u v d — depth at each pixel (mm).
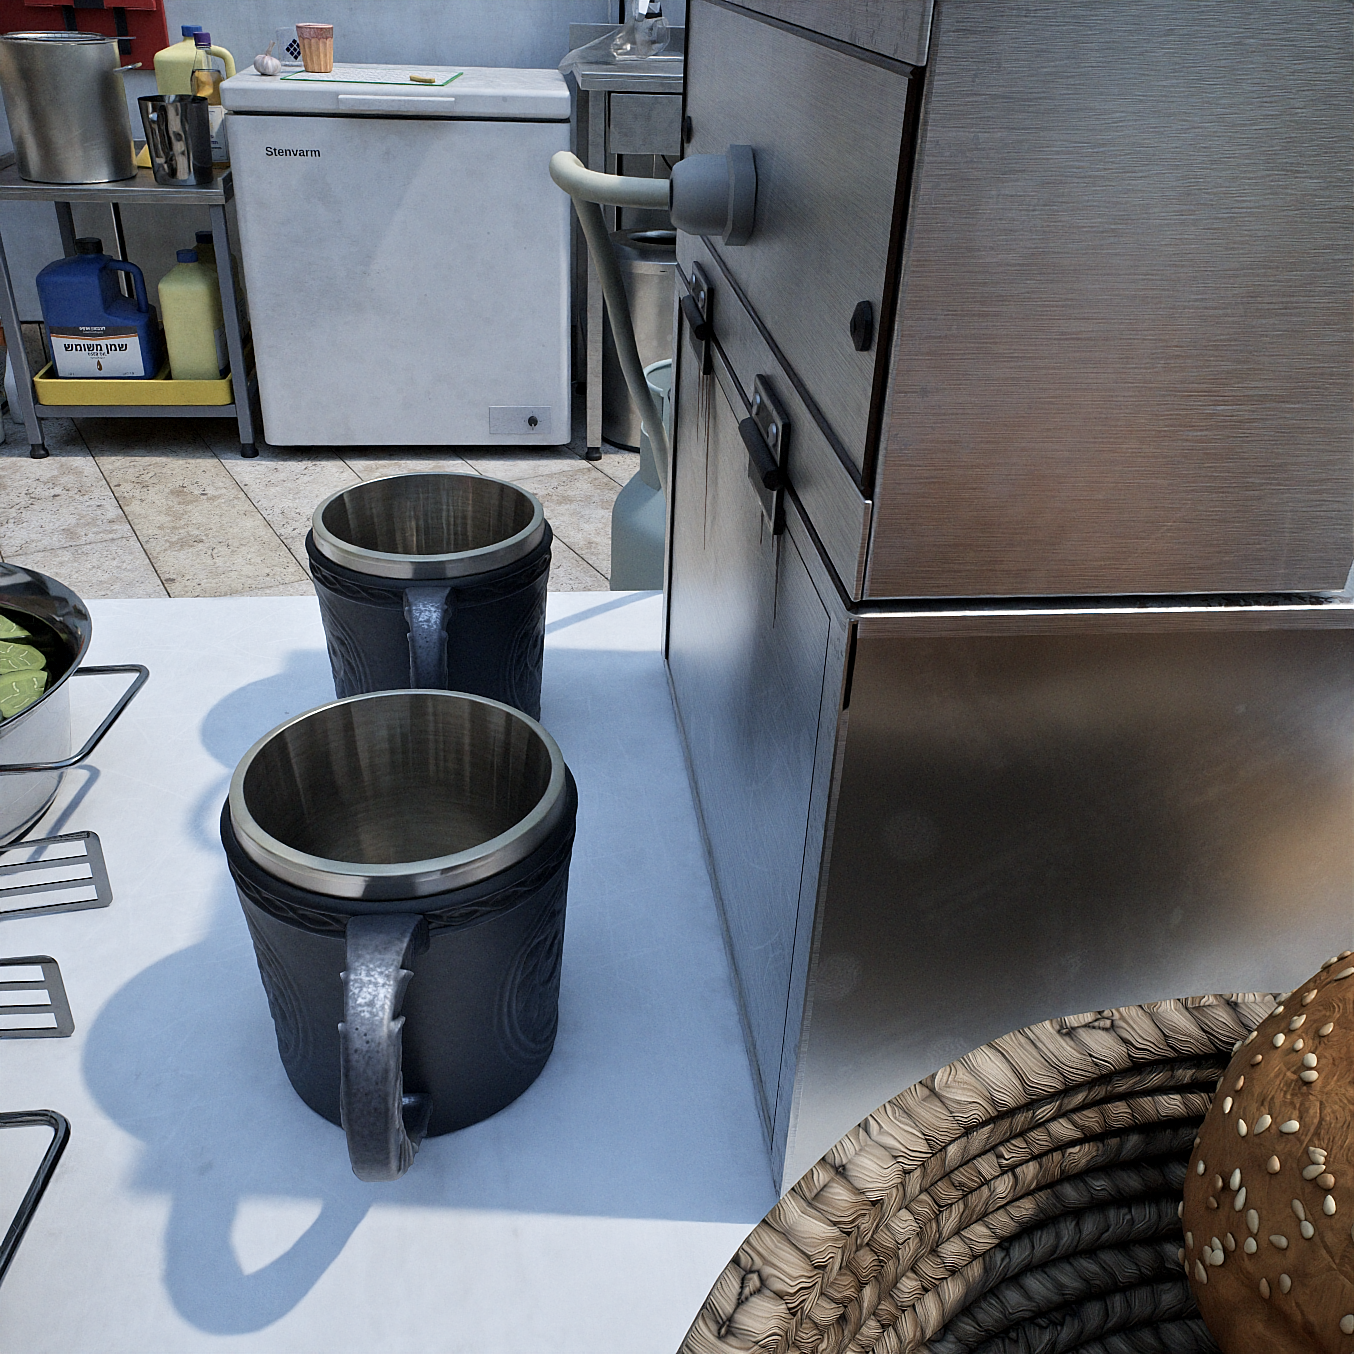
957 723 279
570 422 3176
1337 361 245
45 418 3335
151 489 2951
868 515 251
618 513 1970
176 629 640
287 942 340
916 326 233
